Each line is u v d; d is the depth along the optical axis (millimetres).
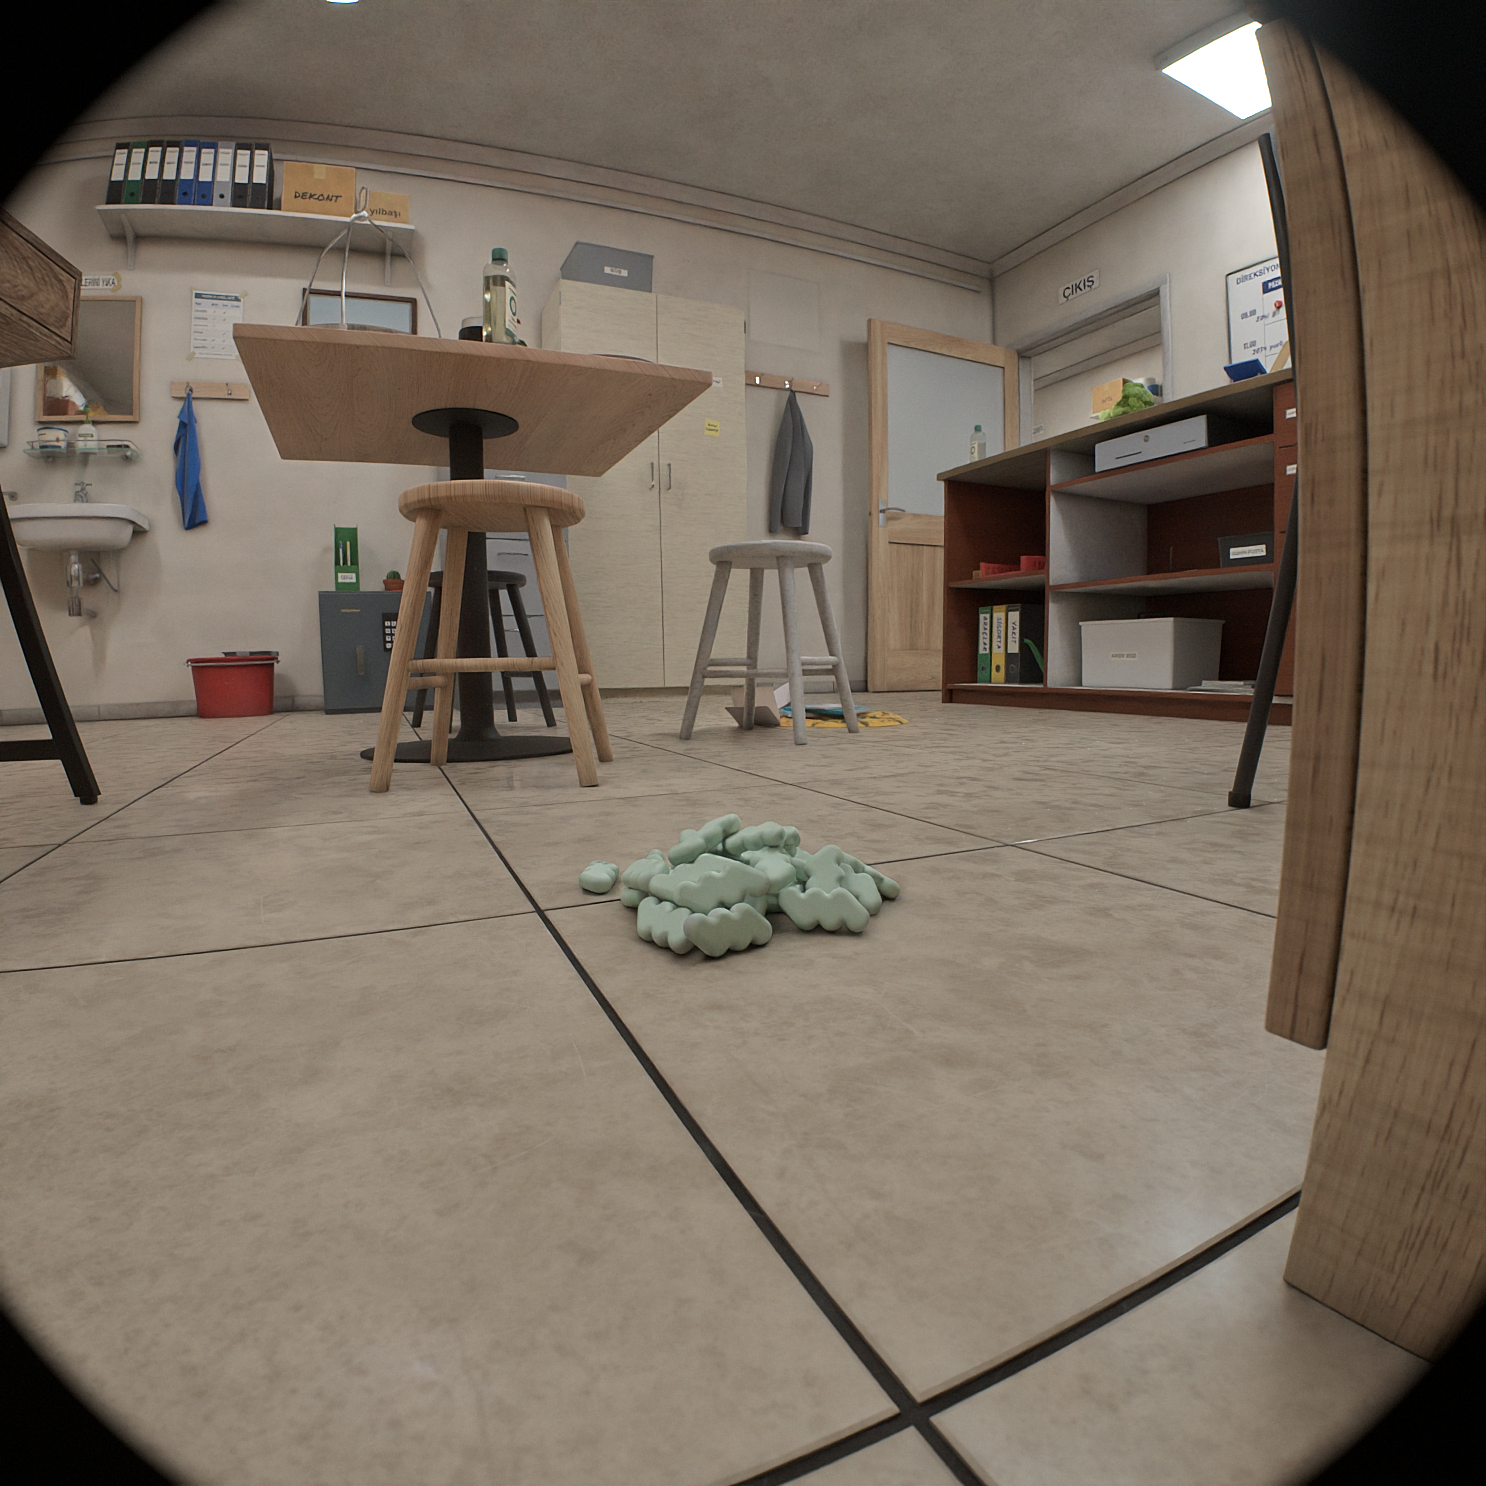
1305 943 204
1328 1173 195
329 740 1999
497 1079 340
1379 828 183
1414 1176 173
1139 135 3344
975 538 3299
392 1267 224
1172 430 2267
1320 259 182
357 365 1277
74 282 948
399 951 496
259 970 460
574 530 3526
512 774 1315
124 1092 313
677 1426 173
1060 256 4319
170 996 417
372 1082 335
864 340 4494
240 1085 327
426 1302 211
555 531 1342
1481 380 151
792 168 3761
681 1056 360
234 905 590
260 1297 207
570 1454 164
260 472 3312
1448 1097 167
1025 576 2875
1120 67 2878
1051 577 2777
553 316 3511
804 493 4366
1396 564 175
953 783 1154
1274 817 865
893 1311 209
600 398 1513
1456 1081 165
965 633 3327
